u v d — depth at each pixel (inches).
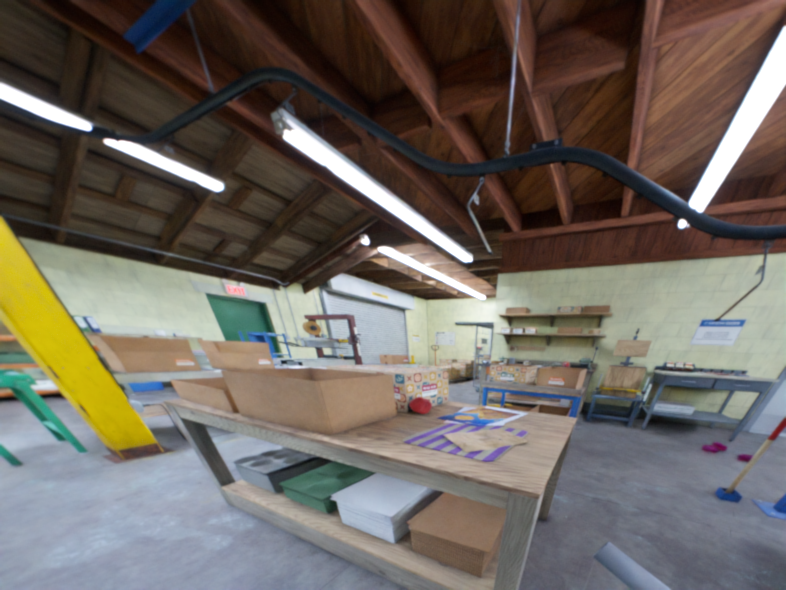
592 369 129.83
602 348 136.01
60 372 56.19
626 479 70.63
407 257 196.61
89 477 59.02
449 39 55.83
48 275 124.91
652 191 32.99
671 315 118.73
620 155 85.48
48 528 43.17
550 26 52.81
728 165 62.95
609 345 134.10
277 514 42.82
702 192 73.45
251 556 39.51
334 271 203.08
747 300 106.84
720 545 46.77
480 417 38.63
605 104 68.50
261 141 76.83
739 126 52.45
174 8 46.32
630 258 114.94
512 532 21.31
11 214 113.97
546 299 136.20
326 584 35.54
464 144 76.49
